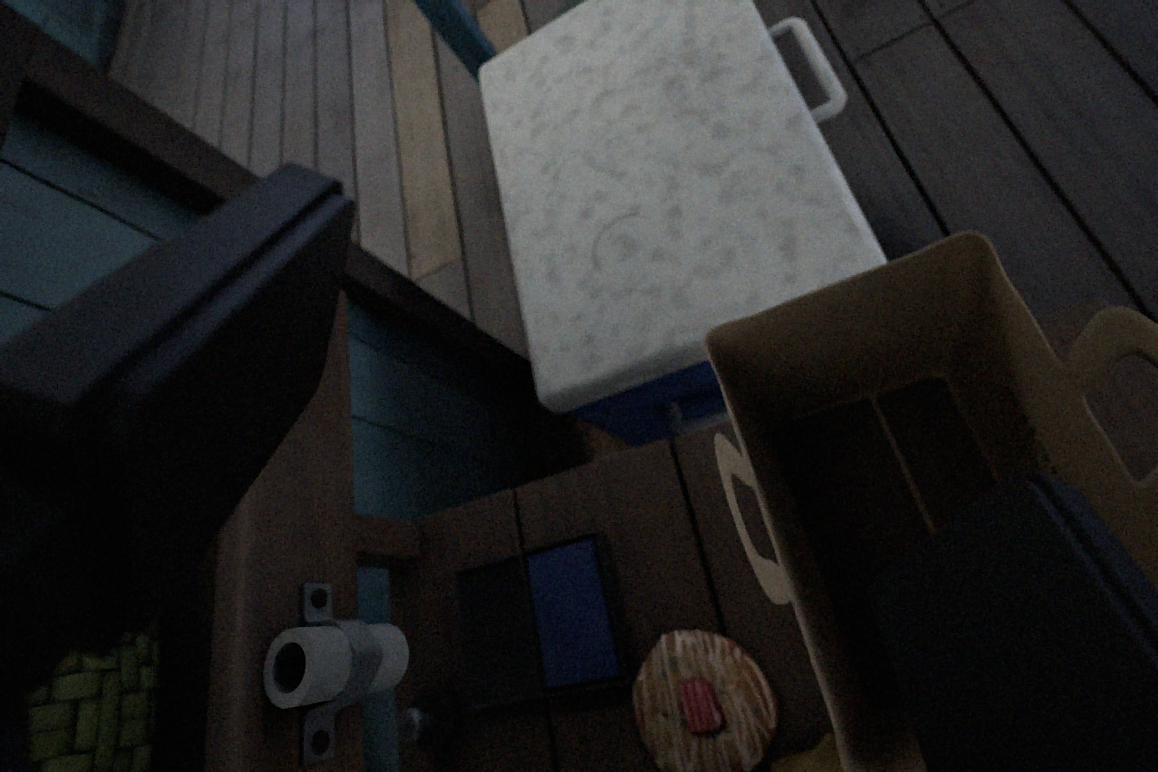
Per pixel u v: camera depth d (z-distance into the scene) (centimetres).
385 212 201.2
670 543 46.4
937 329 35.0
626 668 43.6
